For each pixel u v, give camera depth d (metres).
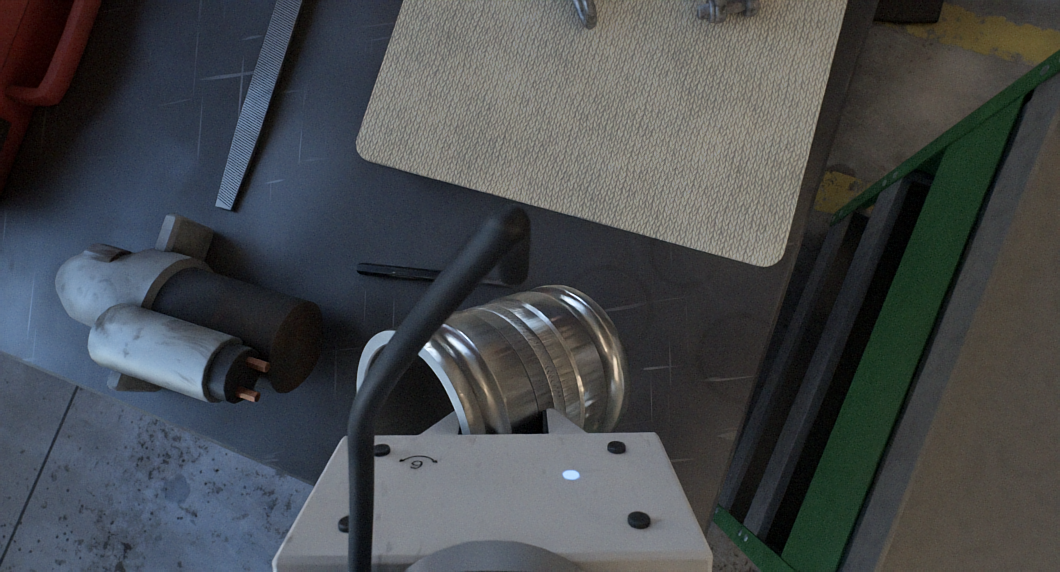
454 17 0.580
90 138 0.604
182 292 0.493
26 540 1.543
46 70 0.610
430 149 0.565
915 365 0.741
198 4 0.612
